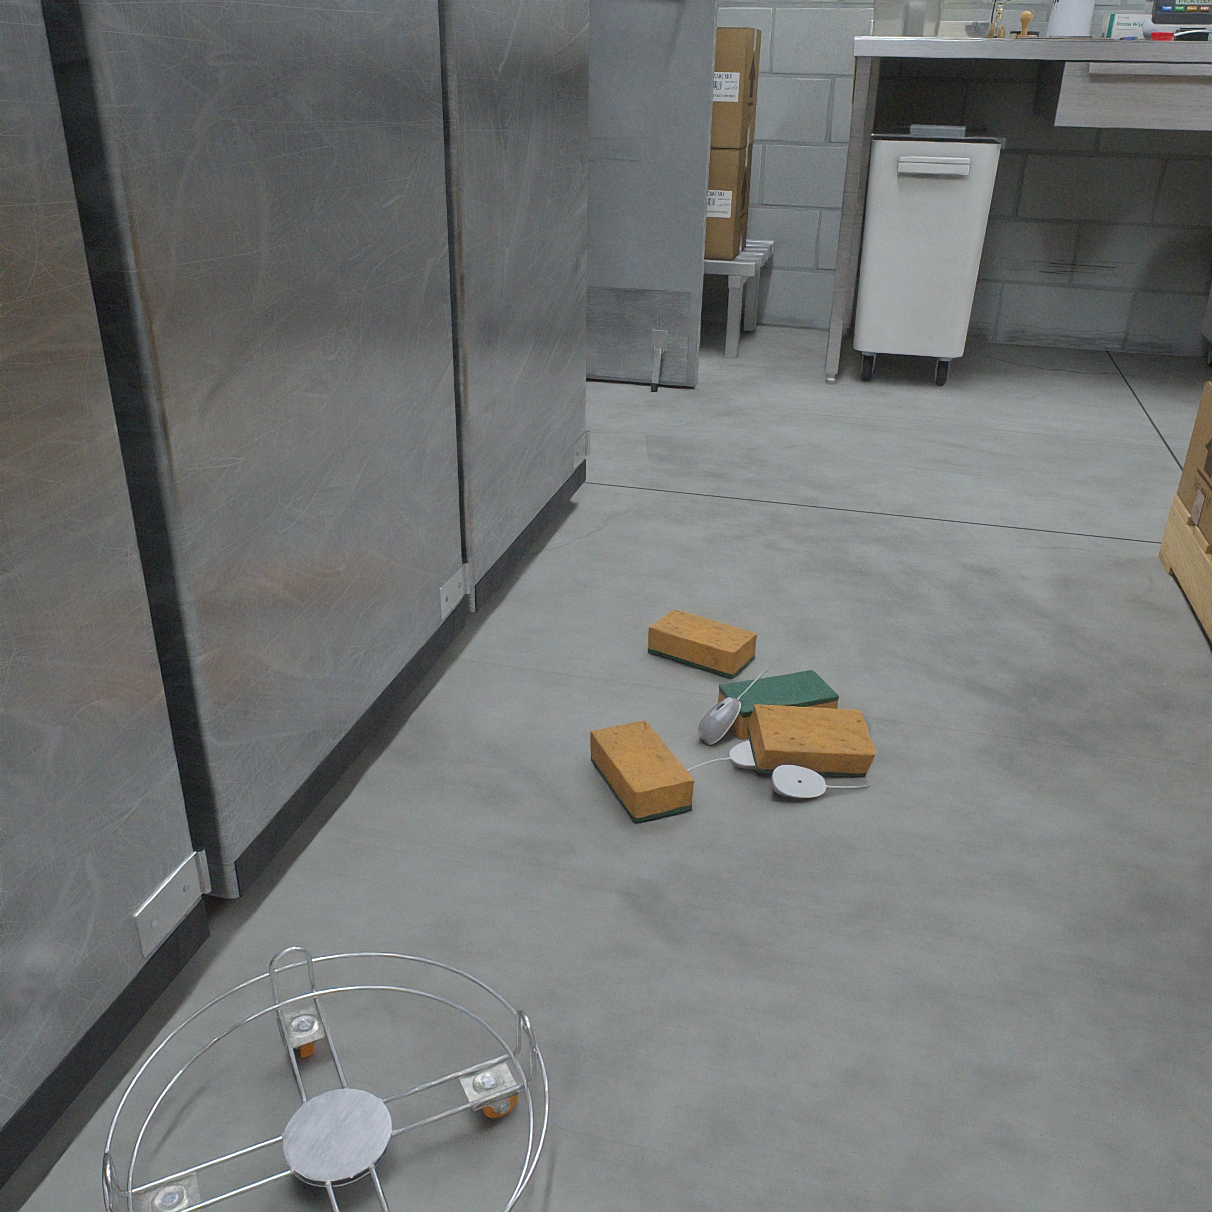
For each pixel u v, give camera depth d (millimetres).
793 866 1288
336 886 1244
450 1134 960
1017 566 2076
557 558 2073
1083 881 1273
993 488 2460
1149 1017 1092
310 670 1246
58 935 887
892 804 1400
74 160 850
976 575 2036
